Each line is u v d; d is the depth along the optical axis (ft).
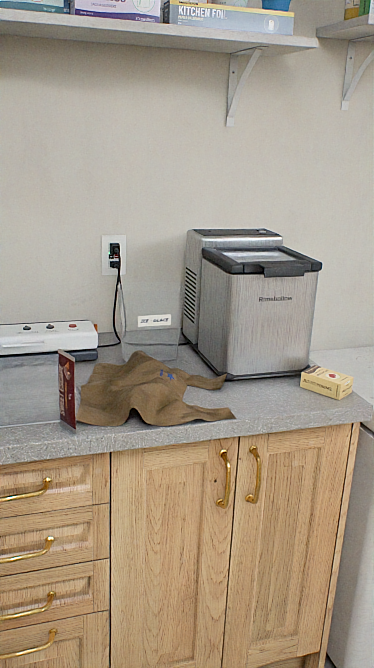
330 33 5.351
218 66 5.402
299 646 5.321
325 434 4.649
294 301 4.732
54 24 4.203
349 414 4.488
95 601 4.496
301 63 5.619
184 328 5.657
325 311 6.565
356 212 6.293
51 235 5.433
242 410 4.357
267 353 4.809
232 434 4.229
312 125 5.844
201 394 4.589
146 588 4.634
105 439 3.941
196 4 4.491
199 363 5.188
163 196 5.627
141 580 4.567
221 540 4.673
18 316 5.576
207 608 4.853
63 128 5.178
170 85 5.330
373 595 5.247
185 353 5.403
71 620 4.486
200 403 4.439
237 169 5.759
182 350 5.472
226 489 4.349
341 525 5.007
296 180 5.976
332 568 5.138
